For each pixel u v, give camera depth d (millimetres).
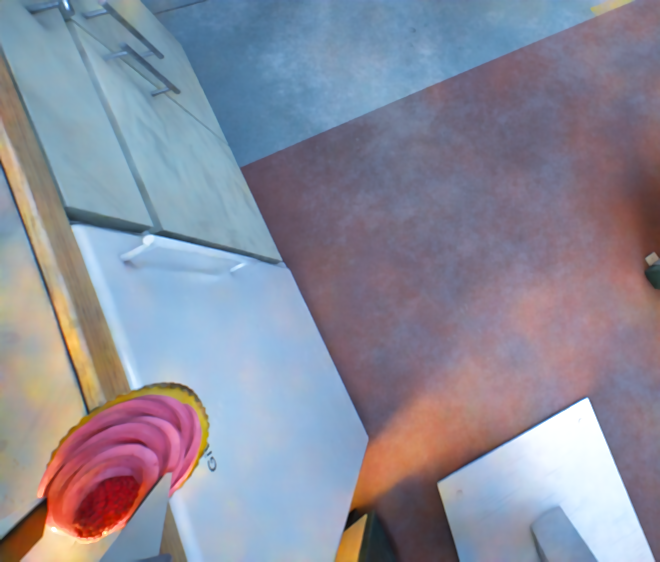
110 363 370
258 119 1338
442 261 1309
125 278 454
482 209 1393
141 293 467
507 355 1256
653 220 1512
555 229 1422
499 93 1556
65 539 315
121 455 195
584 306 1354
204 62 1364
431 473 1117
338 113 1401
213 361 538
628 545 1147
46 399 338
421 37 1568
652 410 1289
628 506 1178
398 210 1334
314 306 1192
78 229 429
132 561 153
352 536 926
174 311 510
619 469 1215
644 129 1639
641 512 1191
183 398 231
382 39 1530
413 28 1574
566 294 1355
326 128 1375
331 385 989
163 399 225
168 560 150
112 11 709
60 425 335
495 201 1412
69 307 361
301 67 1428
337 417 911
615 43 1756
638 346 1347
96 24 726
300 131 1353
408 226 1324
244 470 488
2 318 350
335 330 1183
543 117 1561
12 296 355
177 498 378
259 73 1390
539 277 1356
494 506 1111
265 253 996
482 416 1187
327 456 747
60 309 359
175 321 502
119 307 423
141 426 207
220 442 470
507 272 1340
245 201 1059
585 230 1444
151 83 831
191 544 370
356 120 1405
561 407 1238
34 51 508
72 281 376
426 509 1089
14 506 316
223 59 1380
